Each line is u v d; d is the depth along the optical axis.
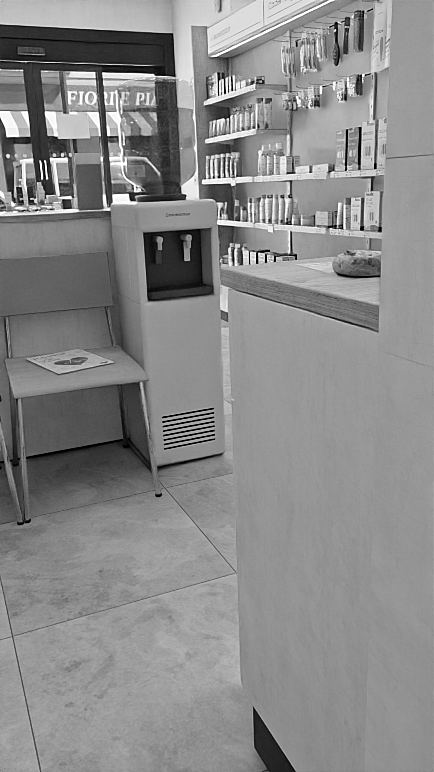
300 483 0.922
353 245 4.111
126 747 1.271
